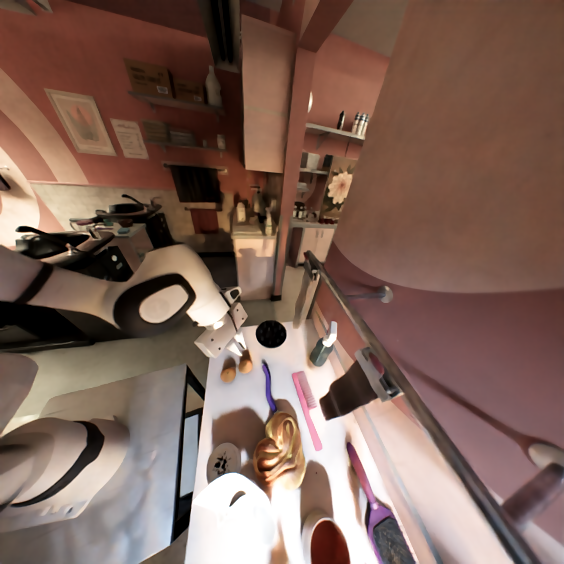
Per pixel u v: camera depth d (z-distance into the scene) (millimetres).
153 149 1707
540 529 164
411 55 270
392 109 316
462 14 202
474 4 190
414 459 311
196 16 1230
